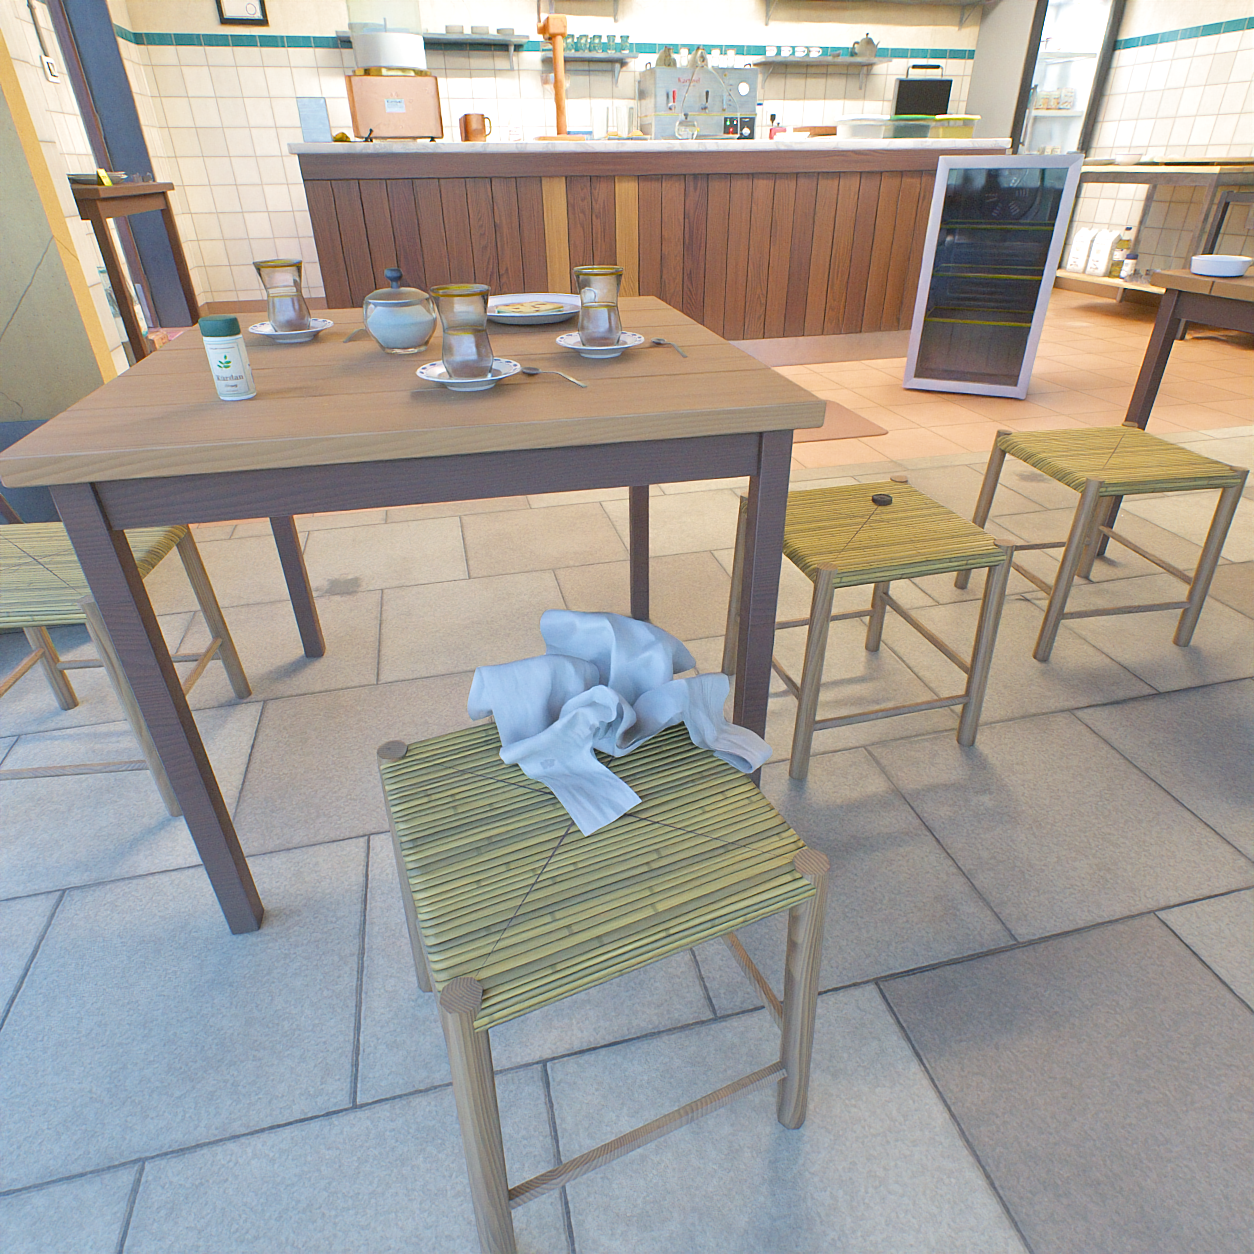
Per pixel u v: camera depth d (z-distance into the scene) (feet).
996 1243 2.339
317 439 2.307
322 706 4.694
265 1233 2.379
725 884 2.019
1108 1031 2.902
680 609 5.667
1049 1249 2.325
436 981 1.815
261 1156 2.564
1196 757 4.218
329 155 9.574
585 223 10.648
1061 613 4.876
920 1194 2.452
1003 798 3.963
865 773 4.134
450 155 9.875
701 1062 2.817
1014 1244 2.336
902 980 3.091
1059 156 9.037
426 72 9.903
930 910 3.377
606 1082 2.759
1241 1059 2.807
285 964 3.180
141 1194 2.473
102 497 2.357
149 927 3.341
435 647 5.254
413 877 2.060
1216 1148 2.557
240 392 2.647
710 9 16.415
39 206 5.643
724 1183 2.483
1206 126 15.195
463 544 6.671
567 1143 2.589
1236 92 14.569
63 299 5.949
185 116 15.215
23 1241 2.368
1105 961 3.155
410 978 3.120
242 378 2.636
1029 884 3.492
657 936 1.893
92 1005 3.033
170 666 2.722
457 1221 2.401
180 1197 2.465
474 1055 1.779
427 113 9.859
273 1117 2.669
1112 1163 2.522
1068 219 9.273
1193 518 6.995
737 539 4.457
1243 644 5.187
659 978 3.109
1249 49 14.250
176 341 3.568
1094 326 14.946
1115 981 3.078
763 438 2.681
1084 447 5.024
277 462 2.316
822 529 3.951
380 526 7.021
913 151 11.198
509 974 1.801
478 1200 2.065
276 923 3.352
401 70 9.656
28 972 3.160
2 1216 2.425
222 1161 2.553
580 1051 2.857
